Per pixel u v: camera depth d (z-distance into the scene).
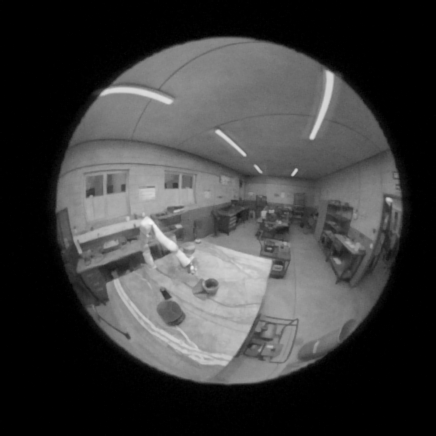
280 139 1.511
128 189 1.302
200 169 3.063
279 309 0.910
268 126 1.171
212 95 0.583
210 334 0.276
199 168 3.014
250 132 1.466
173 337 0.174
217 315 0.449
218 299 0.608
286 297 1.117
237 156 2.965
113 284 0.299
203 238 3.602
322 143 1.042
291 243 3.112
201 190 3.278
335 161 1.406
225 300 0.601
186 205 2.805
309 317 0.515
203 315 0.434
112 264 0.813
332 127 0.501
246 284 0.784
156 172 1.778
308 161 2.203
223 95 0.593
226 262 1.140
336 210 2.128
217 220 3.875
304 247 2.701
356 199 1.024
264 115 0.913
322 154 1.443
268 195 6.169
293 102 0.483
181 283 0.725
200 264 1.064
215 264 1.091
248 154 2.705
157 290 0.550
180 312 0.363
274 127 1.159
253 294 0.655
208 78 0.309
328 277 1.140
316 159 1.852
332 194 2.443
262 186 6.263
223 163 3.891
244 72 0.230
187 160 2.517
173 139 1.550
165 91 0.331
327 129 0.615
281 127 1.103
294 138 1.311
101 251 0.546
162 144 1.638
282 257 1.555
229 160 3.451
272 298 1.176
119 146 0.783
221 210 4.490
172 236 2.066
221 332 0.301
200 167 3.045
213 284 0.739
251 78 0.302
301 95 0.314
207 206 3.676
